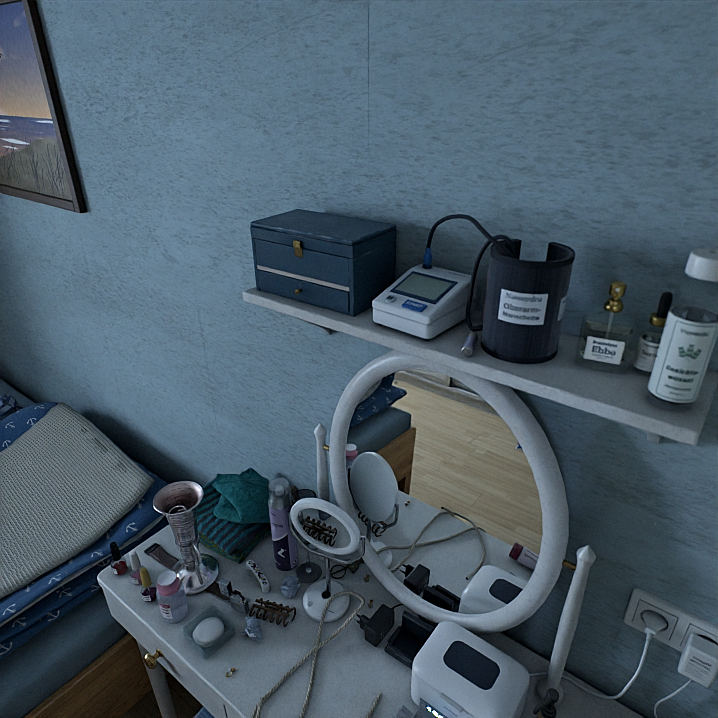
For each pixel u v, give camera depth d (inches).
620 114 24.89
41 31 50.75
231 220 44.63
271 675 39.63
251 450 56.67
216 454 61.81
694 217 24.64
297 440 50.80
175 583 42.63
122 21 43.59
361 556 41.25
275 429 52.38
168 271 53.44
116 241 57.46
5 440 73.31
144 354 63.39
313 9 32.57
